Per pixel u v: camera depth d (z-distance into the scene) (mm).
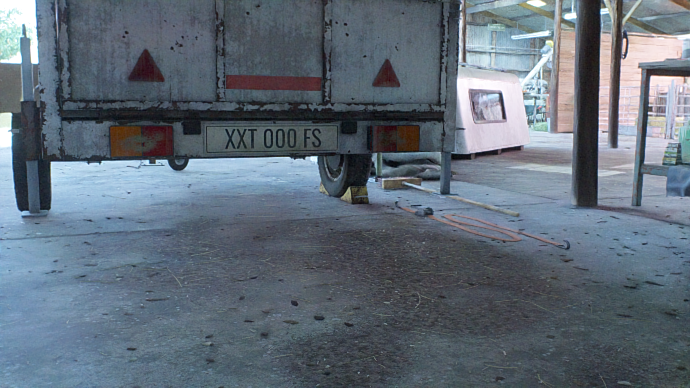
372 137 2522
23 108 2202
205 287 2128
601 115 13959
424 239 2915
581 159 3871
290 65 2409
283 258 2527
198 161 6487
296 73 2422
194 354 1570
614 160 7206
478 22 18913
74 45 2125
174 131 2293
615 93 9026
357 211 3636
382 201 4025
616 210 3792
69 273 2282
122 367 1489
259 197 4127
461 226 3226
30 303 1944
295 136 2461
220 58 2295
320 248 2712
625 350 1627
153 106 2230
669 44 14526
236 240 2847
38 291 2065
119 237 2885
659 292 2139
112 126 2156
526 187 4784
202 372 1467
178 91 2269
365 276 2284
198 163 6284
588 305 1991
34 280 2189
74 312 1867
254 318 1835
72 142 2172
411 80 2607
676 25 16459
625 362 1551
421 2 2578
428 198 4174
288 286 2155
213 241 2820
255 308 1923
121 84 2195
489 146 7476
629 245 2850
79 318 1817
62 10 2085
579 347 1646
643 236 3049
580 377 1462
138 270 2327
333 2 2440
